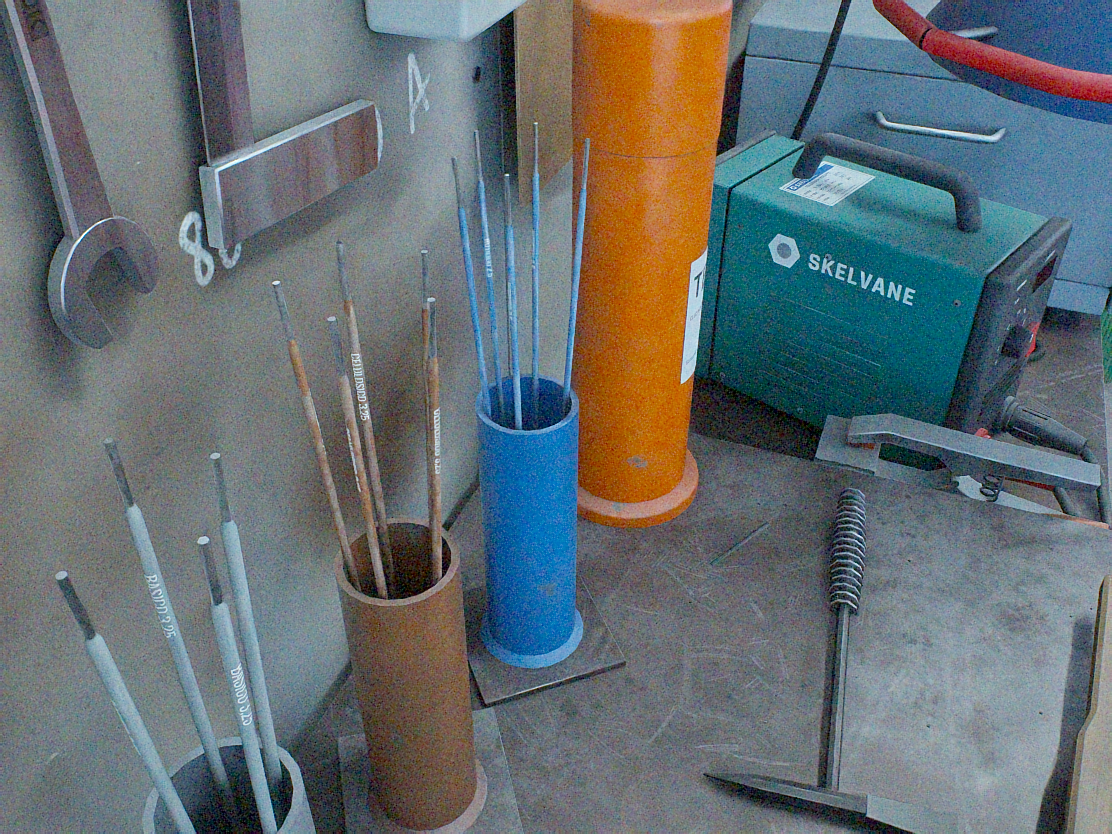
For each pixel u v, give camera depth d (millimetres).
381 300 638
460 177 705
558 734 655
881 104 1208
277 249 521
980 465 845
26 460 396
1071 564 773
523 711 669
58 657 437
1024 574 765
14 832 436
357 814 605
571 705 673
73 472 421
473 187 729
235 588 347
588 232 681
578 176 669
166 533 488
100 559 449
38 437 399
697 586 756
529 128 722
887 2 717
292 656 632
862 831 602
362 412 473
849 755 642
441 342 737
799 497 833
